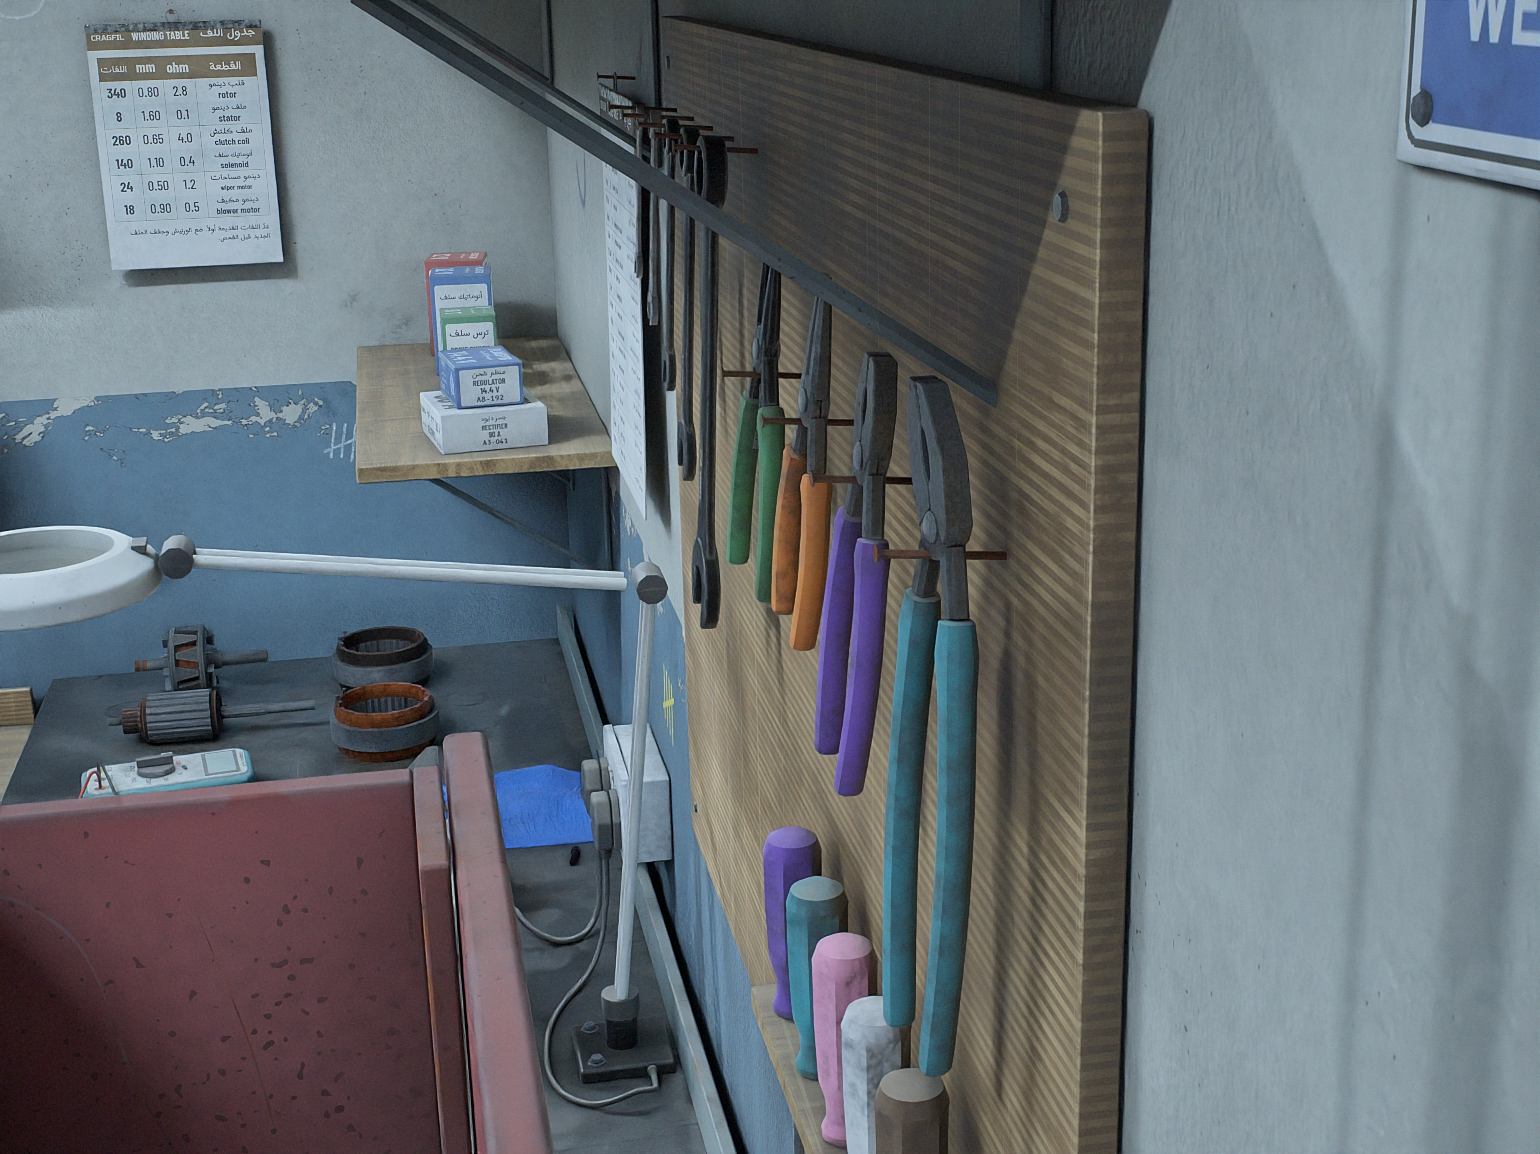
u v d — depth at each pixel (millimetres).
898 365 832
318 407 2700
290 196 2617
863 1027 856
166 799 429
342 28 2571
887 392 770
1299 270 499
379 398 2345
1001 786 731
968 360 731
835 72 904
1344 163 471
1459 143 412
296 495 2728
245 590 2751
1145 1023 651
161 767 2282
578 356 2455
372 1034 451
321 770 1972
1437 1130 463
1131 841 651
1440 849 452
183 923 435
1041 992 702
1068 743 651
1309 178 490
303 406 2696
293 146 2600
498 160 2653
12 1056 436
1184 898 609
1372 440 468
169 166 2561
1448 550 438
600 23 1950
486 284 2435
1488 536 421
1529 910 417
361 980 447
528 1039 332
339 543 2757
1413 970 469
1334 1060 514
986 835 756
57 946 431
